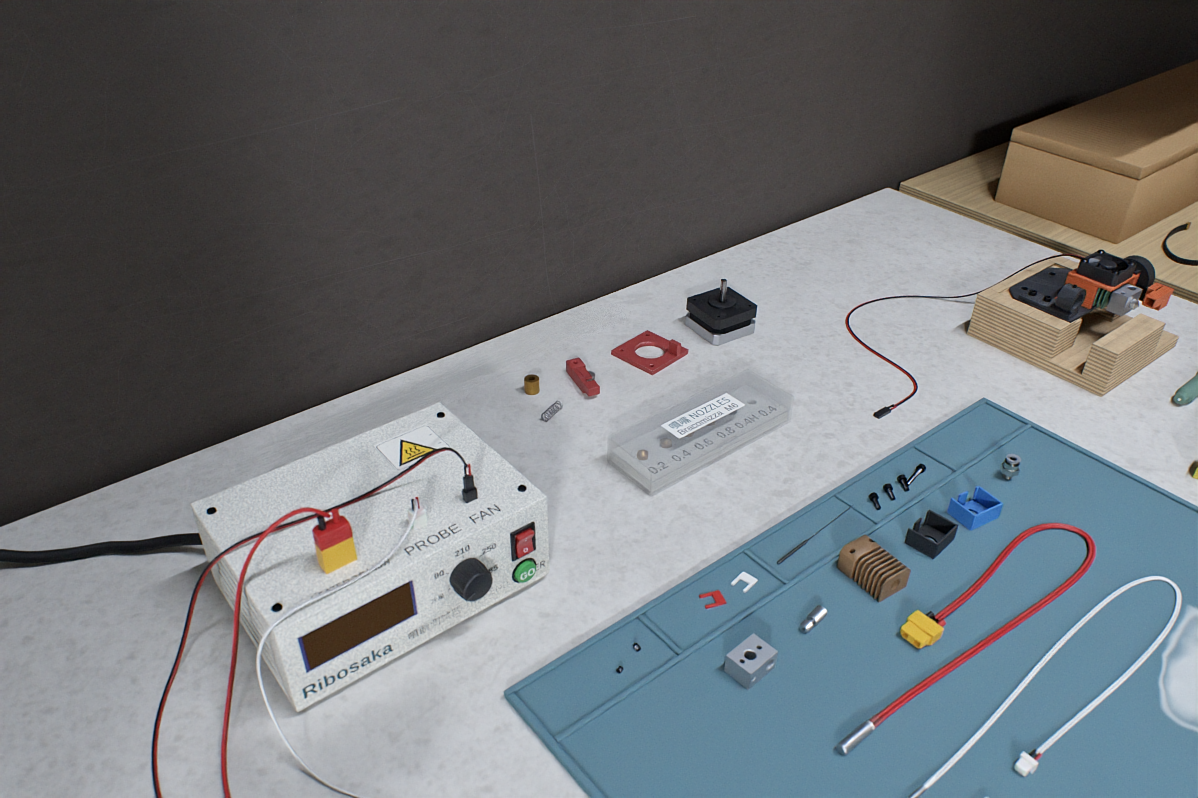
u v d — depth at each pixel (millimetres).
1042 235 901
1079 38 1125
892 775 429
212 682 474
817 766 432
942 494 588
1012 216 935
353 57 581
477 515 484
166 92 524
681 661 481
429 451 526
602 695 464
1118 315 748
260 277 609
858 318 771
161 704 461
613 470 611
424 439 535
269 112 564
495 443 634
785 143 875
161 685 472
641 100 742
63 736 448
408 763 437
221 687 471
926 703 461
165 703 463
